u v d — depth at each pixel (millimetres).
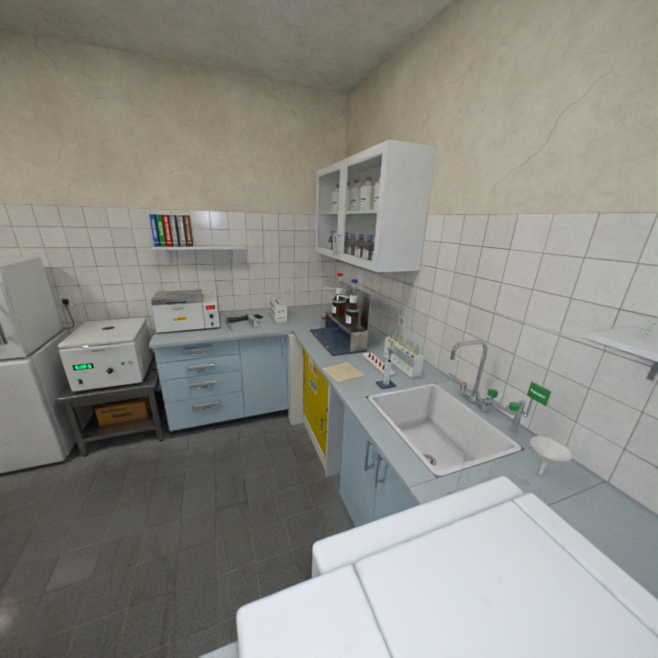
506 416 1393
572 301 1103
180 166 2337
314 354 1979
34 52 1875
